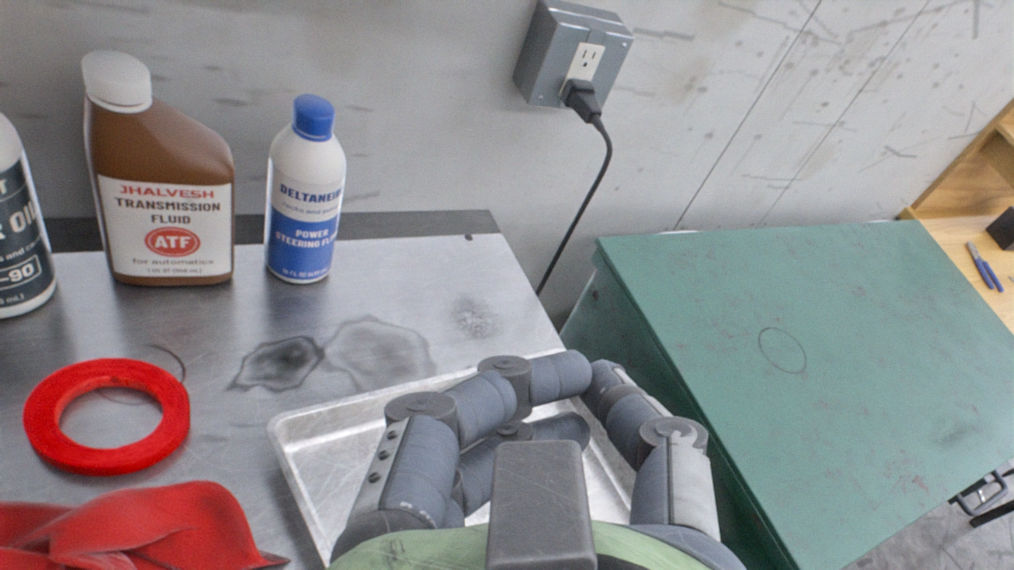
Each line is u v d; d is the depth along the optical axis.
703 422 0.873
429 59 0.704
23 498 0.509
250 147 0.684
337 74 0.667
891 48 1.116
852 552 0.855
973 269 1.717
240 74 0.620
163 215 0.585
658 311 0.938
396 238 0.830
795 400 0.974
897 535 2.321
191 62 0.590
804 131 1.192
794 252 1.215
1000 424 1.223
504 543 0.087
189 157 0.558
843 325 1.154
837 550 0.844
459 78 0.742
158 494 0.521
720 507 0.893
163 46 0.569
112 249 0.598
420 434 0.159
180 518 0.529
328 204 0.655
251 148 0.686
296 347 0.684
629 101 0.907
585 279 1.231
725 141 1.095
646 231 1.200
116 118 0.514
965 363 1.291
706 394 0.890
